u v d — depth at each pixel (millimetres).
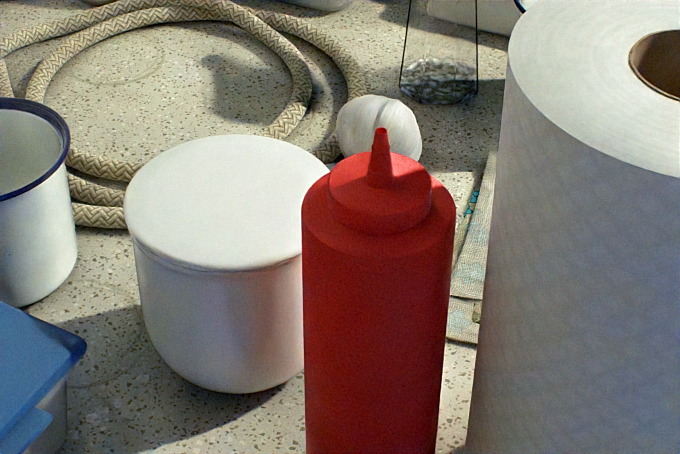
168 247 521
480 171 723
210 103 774
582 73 382
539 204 382
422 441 500
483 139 748
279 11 863
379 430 482
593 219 365
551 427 426
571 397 412
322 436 498
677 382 391
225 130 752
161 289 538
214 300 528
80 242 670
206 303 530
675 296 368
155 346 573
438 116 766
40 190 591
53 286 628
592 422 413
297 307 546
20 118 637
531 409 430
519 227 398
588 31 402
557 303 394
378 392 468
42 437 562
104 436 564
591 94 373
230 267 514
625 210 356
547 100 370
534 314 406
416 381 471
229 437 566
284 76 798
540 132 369
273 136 730
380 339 450
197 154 570
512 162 393
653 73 413
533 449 439
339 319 449
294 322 550
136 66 807
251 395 586
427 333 458
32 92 763
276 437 566
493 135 751
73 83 791
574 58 389
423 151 737
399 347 455
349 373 464
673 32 404
